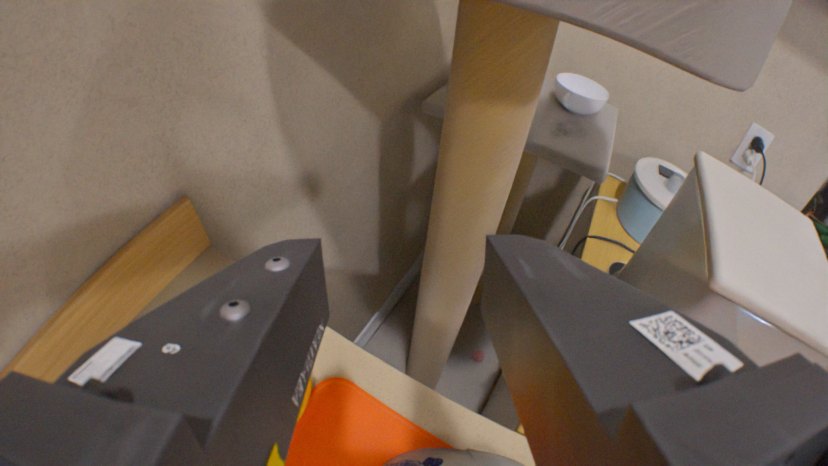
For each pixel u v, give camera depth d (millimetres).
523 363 66
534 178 1009
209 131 315
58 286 213
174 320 57
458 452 236
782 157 547
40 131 163
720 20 99
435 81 731
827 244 1550
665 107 675
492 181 381
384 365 294
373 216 757
